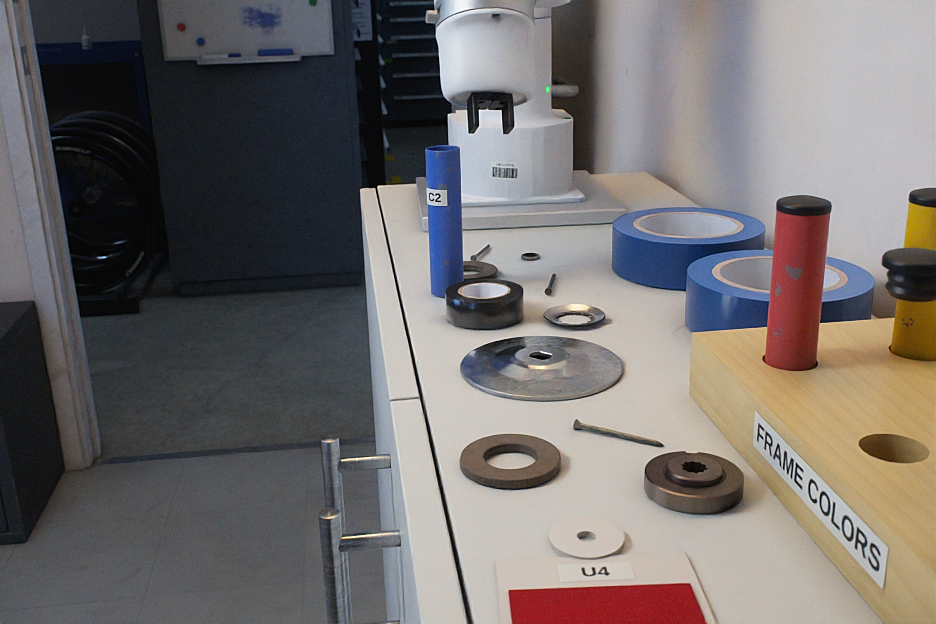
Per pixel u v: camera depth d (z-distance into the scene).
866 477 0.395
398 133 7.267
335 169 3.604
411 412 0.557
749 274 0.694
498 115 0.962
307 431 2.585
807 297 0.487
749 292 0.620
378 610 1.854
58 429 2.377
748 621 0.371
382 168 4.409
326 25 3.427
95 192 3.847
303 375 2.946
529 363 0.595
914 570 0.344
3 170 2.179
